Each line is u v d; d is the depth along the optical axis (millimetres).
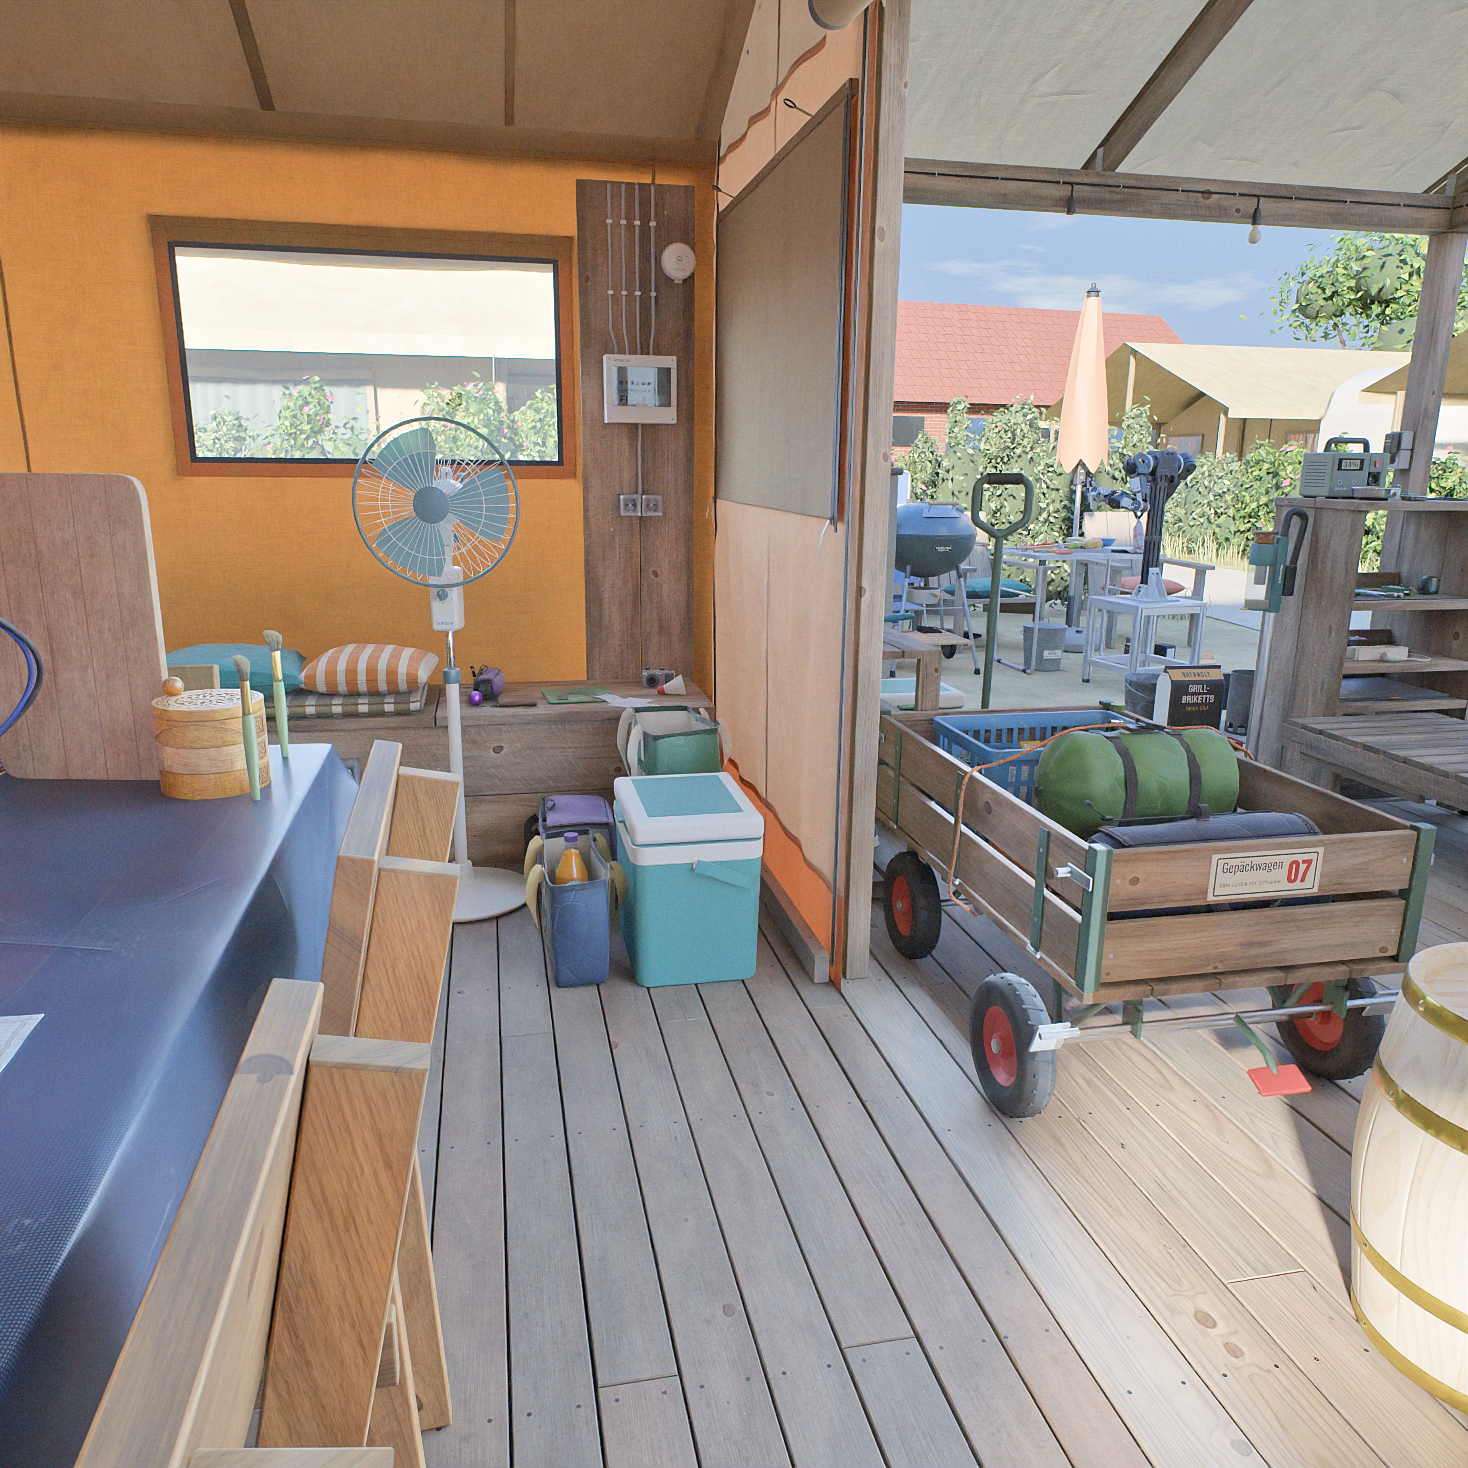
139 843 1191
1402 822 1958
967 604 6998
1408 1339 1474
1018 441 8532
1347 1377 1488
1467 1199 1366
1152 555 5905
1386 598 3945
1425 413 4214
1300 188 3895
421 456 2714
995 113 3581
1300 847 1864
